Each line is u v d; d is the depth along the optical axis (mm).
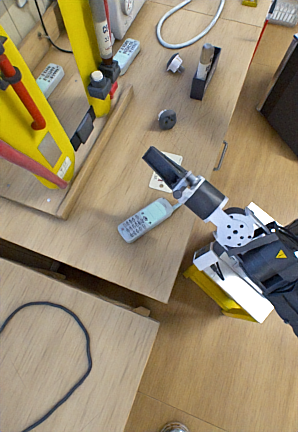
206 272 922
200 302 1330
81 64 472
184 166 613
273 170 1607
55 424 434
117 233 554
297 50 1307
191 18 801
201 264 423
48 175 480
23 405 444
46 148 451
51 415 439
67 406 443
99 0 404
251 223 374
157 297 507
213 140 639
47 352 473
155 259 534
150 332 484
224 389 1193
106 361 467
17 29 649
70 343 478
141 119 663
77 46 442
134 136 644
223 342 1263
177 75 717
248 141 1685
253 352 1247
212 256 414
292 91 1442
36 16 691
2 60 279
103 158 622
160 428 1141
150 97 689
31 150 418
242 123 1737
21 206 577
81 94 670
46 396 448
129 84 661
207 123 657
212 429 1139
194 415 1158
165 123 625
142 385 1200
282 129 1636
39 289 513
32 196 566
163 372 1219
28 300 506
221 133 646
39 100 396
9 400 446
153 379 1208
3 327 484
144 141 639
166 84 705
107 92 525
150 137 643
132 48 721
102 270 526
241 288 902
